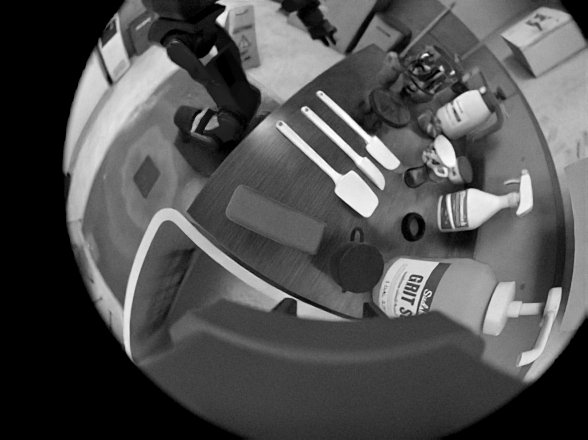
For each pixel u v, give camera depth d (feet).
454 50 4.551
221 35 1.093
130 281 0.326
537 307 0.218
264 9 5.058
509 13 1.868
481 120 1.435
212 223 0.751
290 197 0.976
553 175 0.728
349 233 1.064
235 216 0.682
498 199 0.954
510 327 0.445
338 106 1.293
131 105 2.094
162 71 2.741
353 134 1.277
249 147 0.944
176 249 0.863
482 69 2.788
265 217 0.738
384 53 1.868
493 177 1.467
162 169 2.564
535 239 0.700
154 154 2.494
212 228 0.744
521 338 0.292
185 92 3.114
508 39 1.329
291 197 0.978
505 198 0.898
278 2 5.513
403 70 1.376
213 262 1.419
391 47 4.887
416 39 4.710
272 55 4.549
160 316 0.645
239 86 1.616
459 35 3.947
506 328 0.467
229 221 0.797
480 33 3.356
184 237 0.943
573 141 0.522
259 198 0.750
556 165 0.717
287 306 0.269
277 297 0.783
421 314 0.166
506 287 0.401
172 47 0.682
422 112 1.620
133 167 2.092
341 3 3.934
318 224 0.834
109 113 1.458
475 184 1.608
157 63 2.618
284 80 4.485
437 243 1.367
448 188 1.622
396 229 1.217
